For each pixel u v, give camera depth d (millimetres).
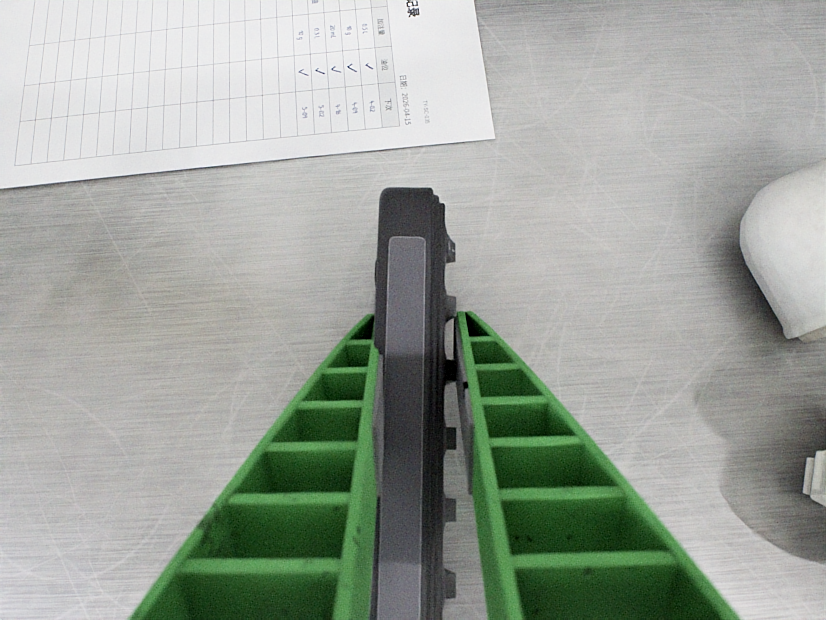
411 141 224
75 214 221
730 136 222
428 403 157
